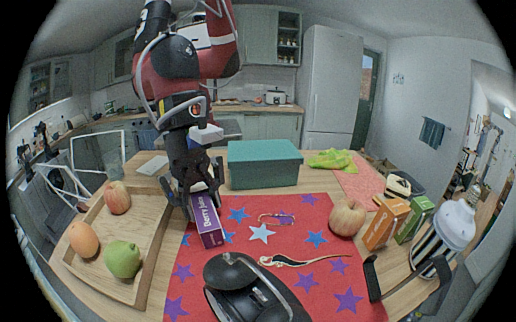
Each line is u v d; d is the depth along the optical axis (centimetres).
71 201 88.5
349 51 134.1
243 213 34.7
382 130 237.8
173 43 19.7
